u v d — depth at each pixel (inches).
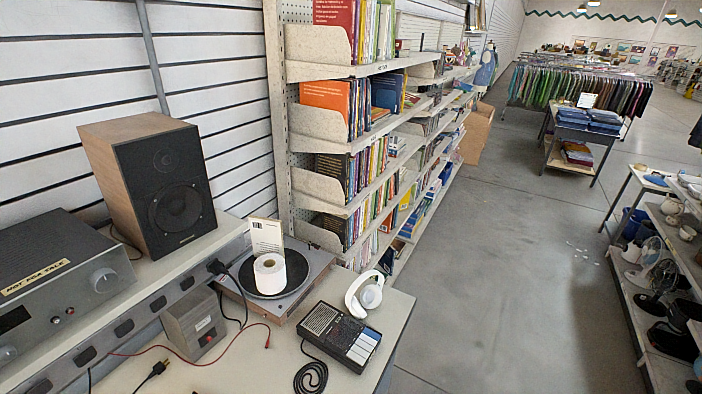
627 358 74.31
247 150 46.03
